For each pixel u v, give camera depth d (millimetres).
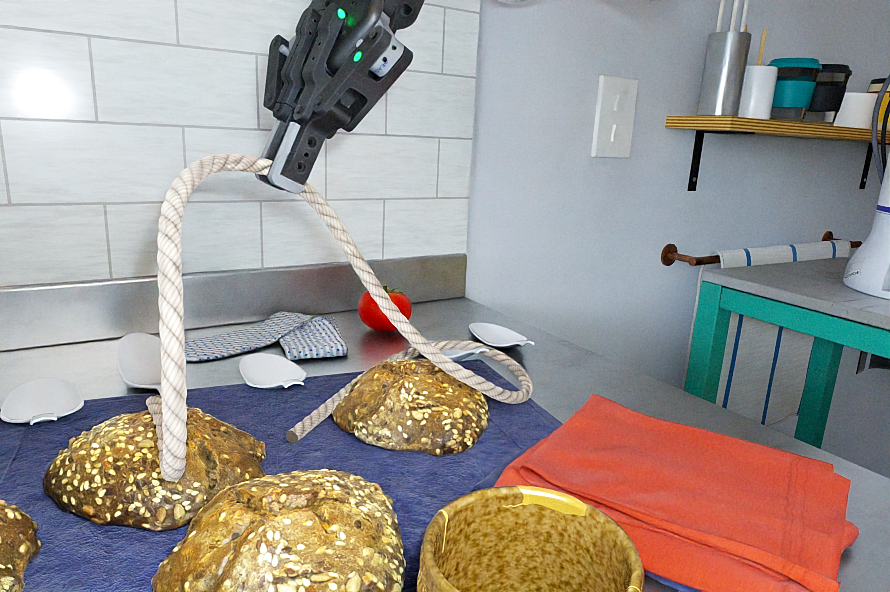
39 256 582
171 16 592
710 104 951
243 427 451
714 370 959
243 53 634
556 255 947
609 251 1008
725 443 426
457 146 797
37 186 568
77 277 603
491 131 829
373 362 601
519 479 372
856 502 402
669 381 1184
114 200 604
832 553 324
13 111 546
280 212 695
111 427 359
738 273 929
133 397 490
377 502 318
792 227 1285
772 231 1249
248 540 274
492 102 819
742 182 1155
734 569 307
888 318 726
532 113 858
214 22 613
